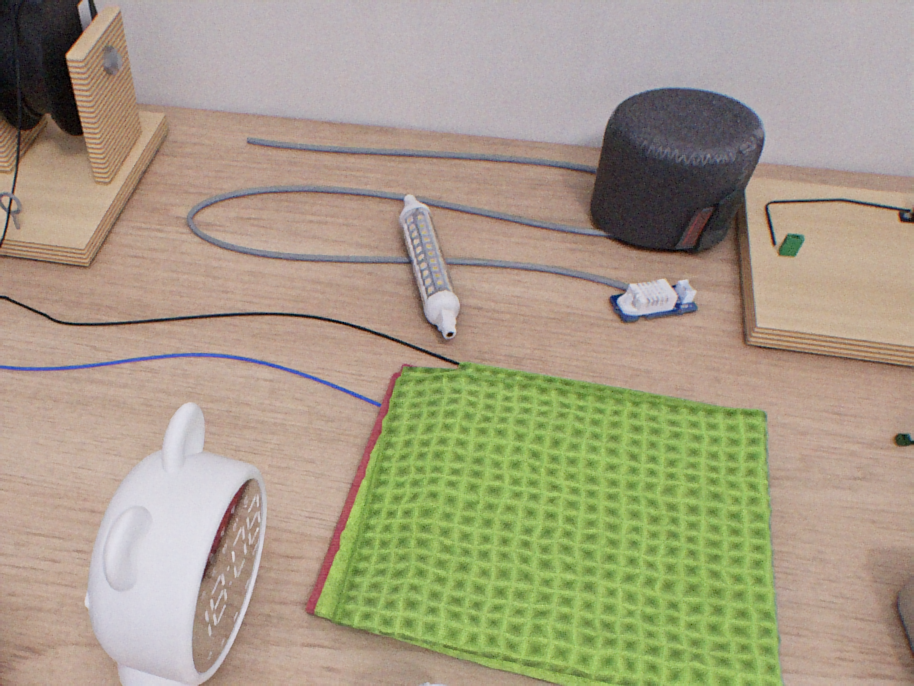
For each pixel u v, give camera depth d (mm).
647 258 461
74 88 453
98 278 473
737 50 466
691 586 324
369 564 342
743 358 415
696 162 415
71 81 471
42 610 351
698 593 322
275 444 397
